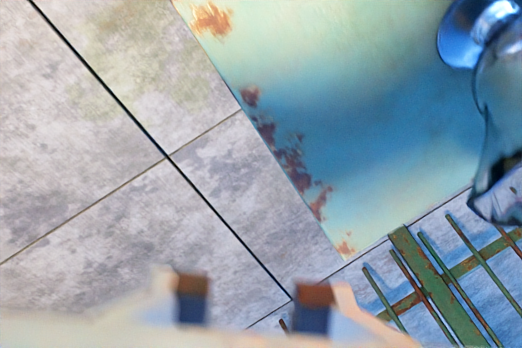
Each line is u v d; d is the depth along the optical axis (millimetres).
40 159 1889
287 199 2435
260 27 487
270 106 542
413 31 549
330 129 587
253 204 2379
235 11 470
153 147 2023
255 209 2401
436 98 616
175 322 189
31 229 2046
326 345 153
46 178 1941
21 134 1811
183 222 2295
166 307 184
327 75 544
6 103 1732
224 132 2099
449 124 649
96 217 2120
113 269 2311
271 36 496
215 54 487
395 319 2633
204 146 2104
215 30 474
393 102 597
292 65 522
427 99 612
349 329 184
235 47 490
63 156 1913
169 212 2236
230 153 2169
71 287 2287
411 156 659
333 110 573
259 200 2378
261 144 2198
